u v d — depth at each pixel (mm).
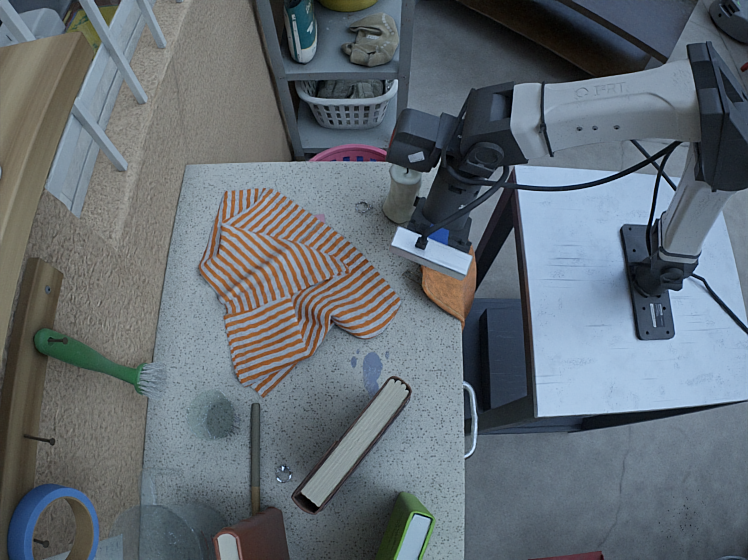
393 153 539
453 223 584
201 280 722
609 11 1560
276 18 1418
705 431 1461
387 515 606
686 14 1582
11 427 344
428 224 585
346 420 650
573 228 766
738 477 1395
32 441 372
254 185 776
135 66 688
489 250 1064
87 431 499
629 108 384
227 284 712
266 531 505
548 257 749
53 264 444
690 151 452
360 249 735
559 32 1880
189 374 673
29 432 369
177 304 709
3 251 176
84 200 604
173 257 735
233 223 724
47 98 200
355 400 659
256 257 721
